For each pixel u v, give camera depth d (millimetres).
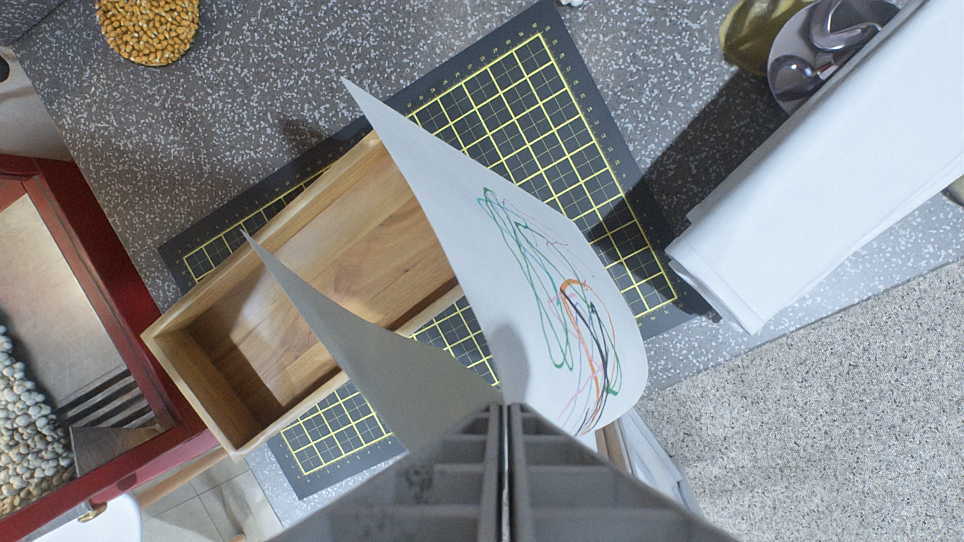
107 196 500
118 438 513
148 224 497
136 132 485
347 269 453
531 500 83
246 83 460
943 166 314
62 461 576
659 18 396
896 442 1254
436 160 206
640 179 411
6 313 584
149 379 563
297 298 161
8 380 581
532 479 83
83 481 443
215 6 455
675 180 409
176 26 434
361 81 442
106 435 504
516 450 91
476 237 167
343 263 452
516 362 138
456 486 83
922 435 1242
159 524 1670
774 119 391
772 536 1337
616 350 240
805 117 303
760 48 386
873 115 295
